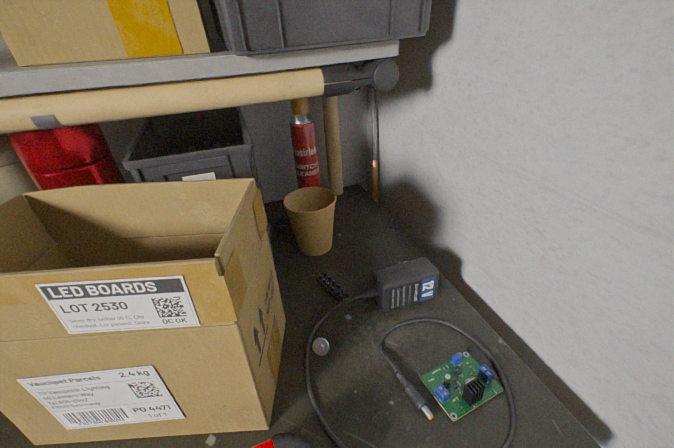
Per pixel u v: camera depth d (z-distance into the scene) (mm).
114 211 316
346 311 409
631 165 240
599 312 287
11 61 345
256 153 634
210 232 329
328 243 503
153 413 284
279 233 556
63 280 206
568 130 277
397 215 627
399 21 326
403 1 318
